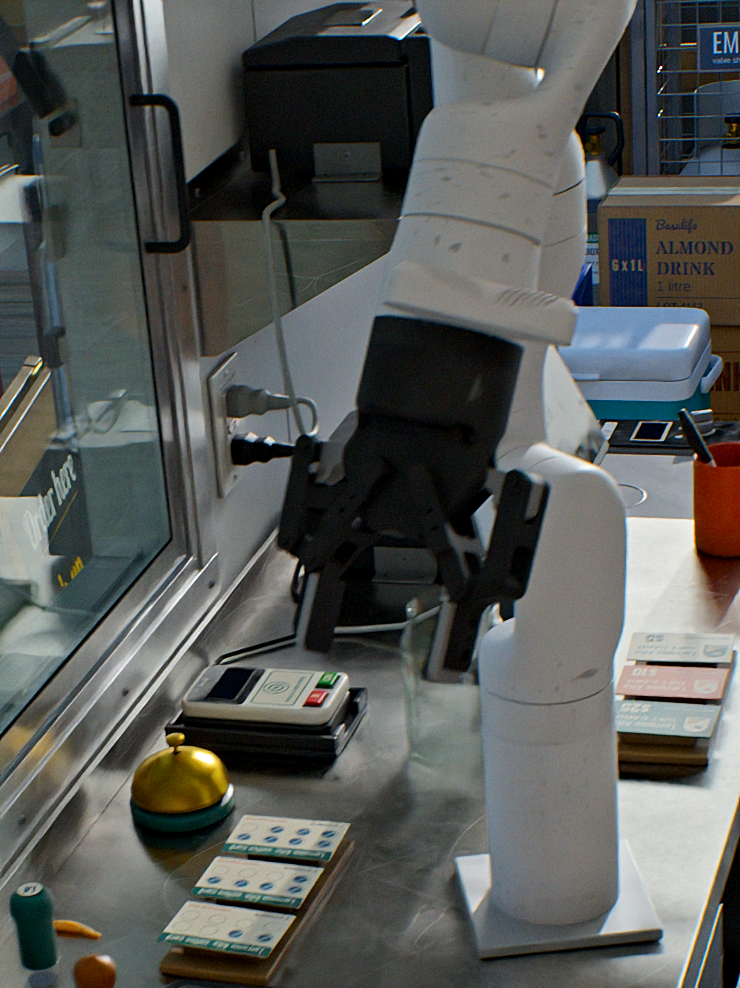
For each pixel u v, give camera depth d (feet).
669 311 14.176
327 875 5.973
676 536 7.652
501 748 5.510
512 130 3.799
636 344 13.720
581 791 5.500
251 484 7.520
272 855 5.989
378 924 5.796
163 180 6.636
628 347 13.689
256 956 5.590
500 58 3.897
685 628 7.055
